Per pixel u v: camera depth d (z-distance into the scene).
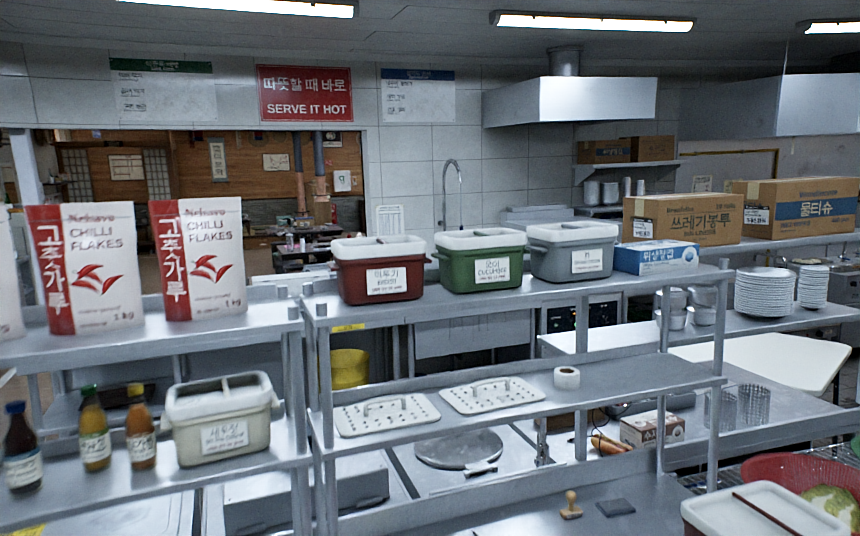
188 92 3.799
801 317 2.289
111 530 1.779
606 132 4.892
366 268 1.354
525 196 4.741
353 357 4.121
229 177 13.946
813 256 5.845
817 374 3.135
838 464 1.957
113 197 13.230
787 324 2.220
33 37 3.486
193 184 13.715
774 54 4.967
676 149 5.156
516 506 1.840
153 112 3.753
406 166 4.360
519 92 3.932
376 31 3.398
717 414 1.744
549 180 4.789
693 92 4.938
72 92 3.602
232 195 14.032
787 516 1.513
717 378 1.714
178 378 3.380
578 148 4.778
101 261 1.209
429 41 3.733
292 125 4.042
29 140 3.722
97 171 13.049
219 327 1.241
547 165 4.760
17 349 1.143
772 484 1.610
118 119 3.698
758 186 2.179
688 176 5.233
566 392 1.630
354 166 14.883
